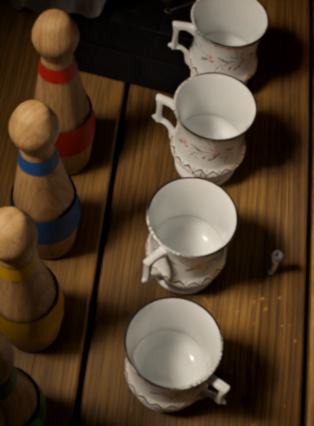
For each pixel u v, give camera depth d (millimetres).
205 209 794
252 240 855
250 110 819
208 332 710
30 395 651
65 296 814
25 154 685
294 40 991
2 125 908
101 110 924
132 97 935
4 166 882
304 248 854
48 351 785
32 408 659
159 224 798
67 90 761
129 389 771
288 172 898
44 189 718
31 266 650
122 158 895
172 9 1000
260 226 864
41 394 683
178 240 828
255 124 927
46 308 705
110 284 823
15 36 971
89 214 860
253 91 949
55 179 717
